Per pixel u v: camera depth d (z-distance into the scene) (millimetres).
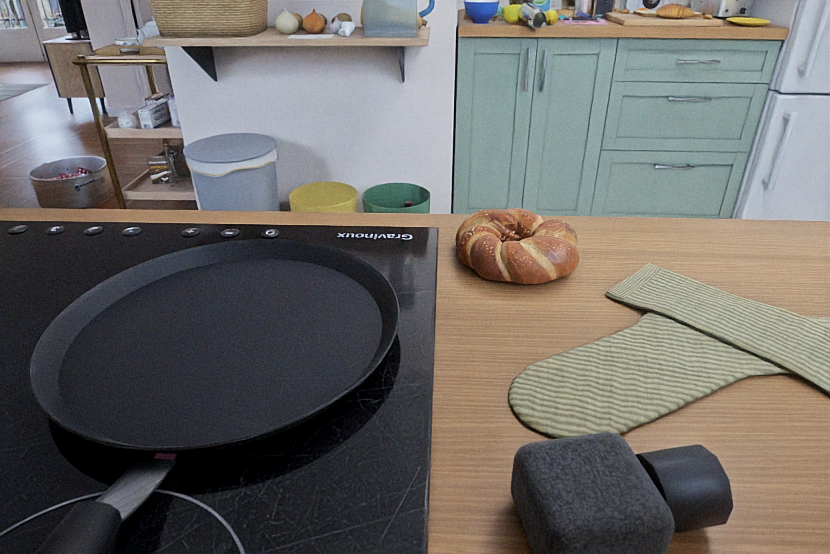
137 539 268
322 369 369
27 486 295
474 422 343
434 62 2089
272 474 302
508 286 479
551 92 2188
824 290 471
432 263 502
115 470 304
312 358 379
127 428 324
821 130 2122
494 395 363
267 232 553
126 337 400
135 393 350
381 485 296
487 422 343
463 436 333
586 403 349
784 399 358
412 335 409
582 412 343
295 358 379
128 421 329
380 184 2240
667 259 519
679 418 344
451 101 2157
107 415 333
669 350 395
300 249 498
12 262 507
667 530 240
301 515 280
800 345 392
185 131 2267
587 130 2255
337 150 2277
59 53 4293
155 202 2941
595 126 2237
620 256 524
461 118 2248
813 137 2136
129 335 402
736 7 2156
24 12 6411
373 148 2266
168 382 359
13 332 414
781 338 399
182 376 364
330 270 482
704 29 2013
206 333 404
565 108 2216
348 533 271
